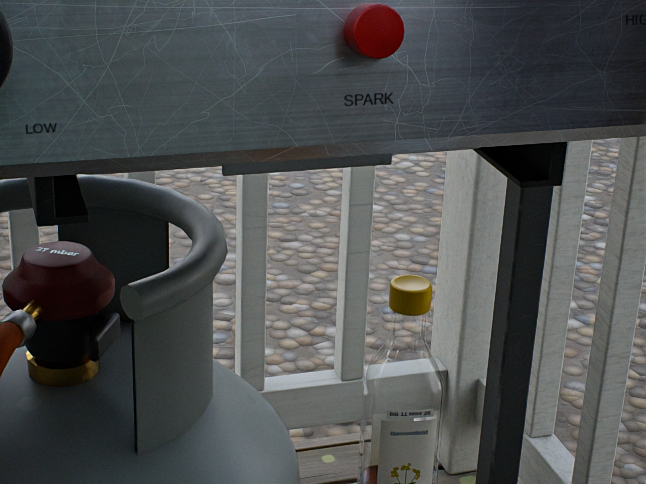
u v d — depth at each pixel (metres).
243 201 1.310
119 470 0.677
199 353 0.706
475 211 1.367
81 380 0.732
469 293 1.409
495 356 1.059
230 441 0.730
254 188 1.307
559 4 0.470
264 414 0.787
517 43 0.469
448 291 1.456
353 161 0.547
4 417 0.700
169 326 0.671
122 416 0.708
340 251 1.397
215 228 0.721
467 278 1.402
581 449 1.228
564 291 1.275
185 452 0.701
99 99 0.426
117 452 0.683
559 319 1.287
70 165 0.432
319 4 0.442
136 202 0.779
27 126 0.420
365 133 0.458
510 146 0.603
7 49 0.388
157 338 0.666
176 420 0.700
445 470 1.524
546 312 1.279
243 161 0.457
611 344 1.161
